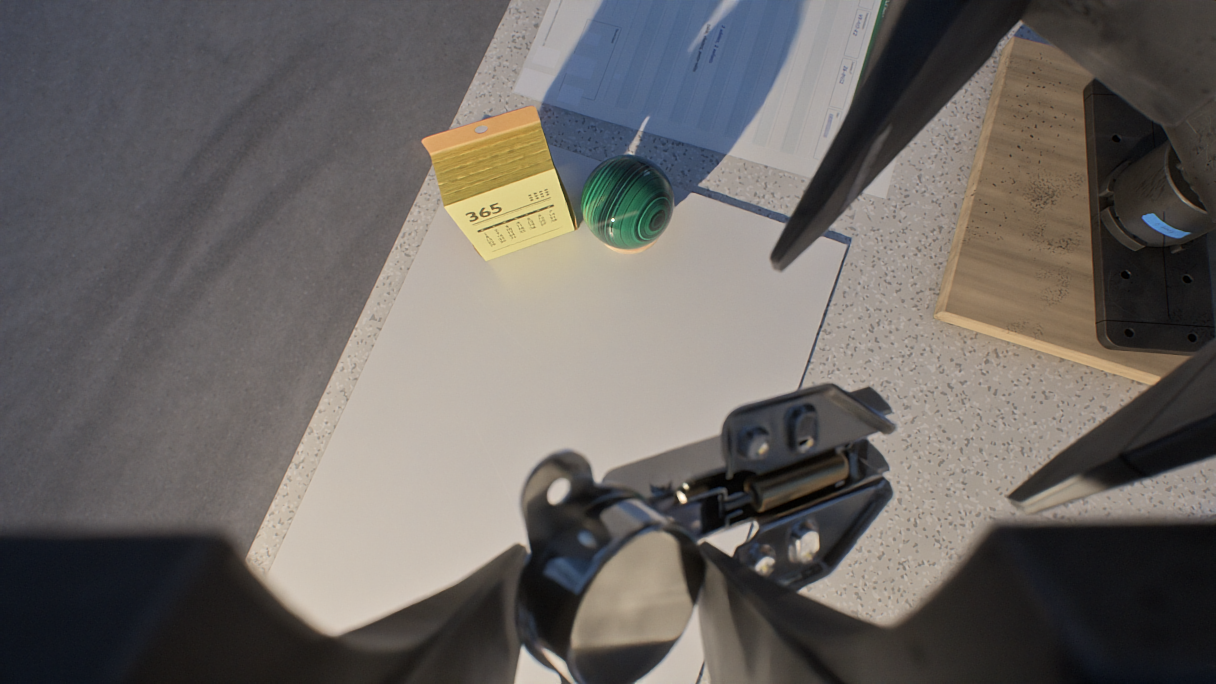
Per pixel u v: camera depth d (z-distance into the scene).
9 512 1.423
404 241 0.510
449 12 1.618
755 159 0.506
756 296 0.483
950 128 0.504
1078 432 0.454
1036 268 0.461
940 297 0.471
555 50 0.534
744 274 0.487
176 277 1.514
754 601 0.097
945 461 0.455
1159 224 0.421
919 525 0.447
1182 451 0.111
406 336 0.491
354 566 0.459
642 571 0.123
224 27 1.645
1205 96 0.129
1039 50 0.494
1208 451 0.108
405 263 0.506
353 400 0.484
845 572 0.443
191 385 1.459
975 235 0.468
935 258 0.484
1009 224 0.468
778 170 0.505
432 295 0.497
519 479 0.465
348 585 0.457
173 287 1.509
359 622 0.452
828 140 0.506
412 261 0.506
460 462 0.470
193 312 1.494
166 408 1.451
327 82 1.596
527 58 0.533
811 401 0.146
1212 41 0.118
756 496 0.152
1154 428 0.118
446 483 0.468
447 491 0.466
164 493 1.413
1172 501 0.441
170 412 1.449
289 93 1.596
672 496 0.145
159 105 1.610
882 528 0.448
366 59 1.603
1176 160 0.401
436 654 0.079
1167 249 0.448
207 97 1.607
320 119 1.577
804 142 0.507
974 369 0.466
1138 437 0.119
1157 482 0.444
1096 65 0.146
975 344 0.470
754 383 0.470
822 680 0.068
